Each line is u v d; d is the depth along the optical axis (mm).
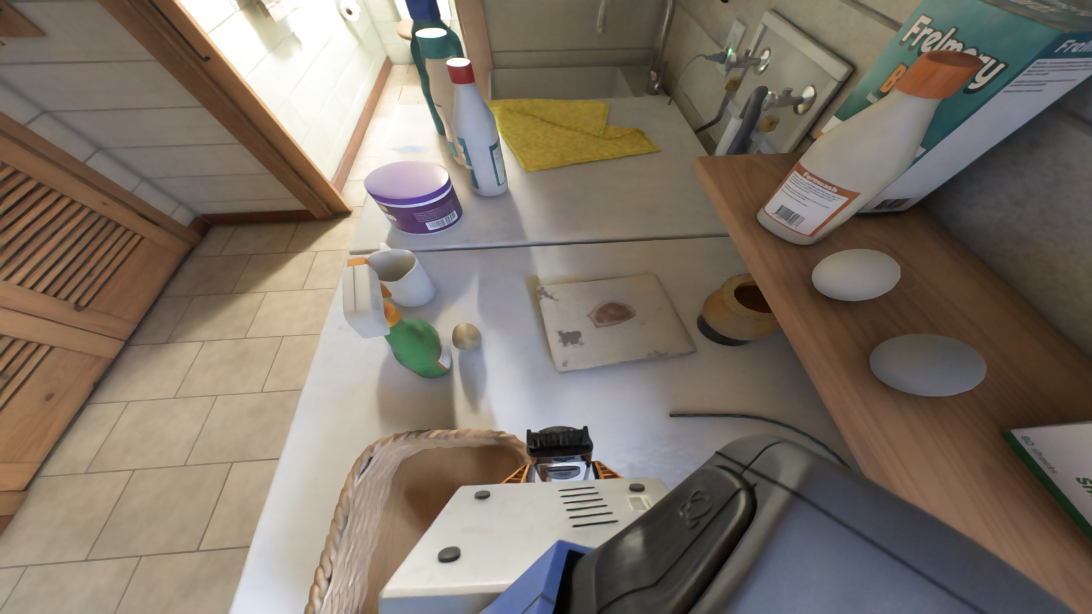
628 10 1218
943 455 283
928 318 360
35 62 1236
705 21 947
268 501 407
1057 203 345
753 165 515
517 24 1232
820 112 602
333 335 536
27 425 1253
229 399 1433
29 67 1247
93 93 1342
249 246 1938
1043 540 250
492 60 1325
